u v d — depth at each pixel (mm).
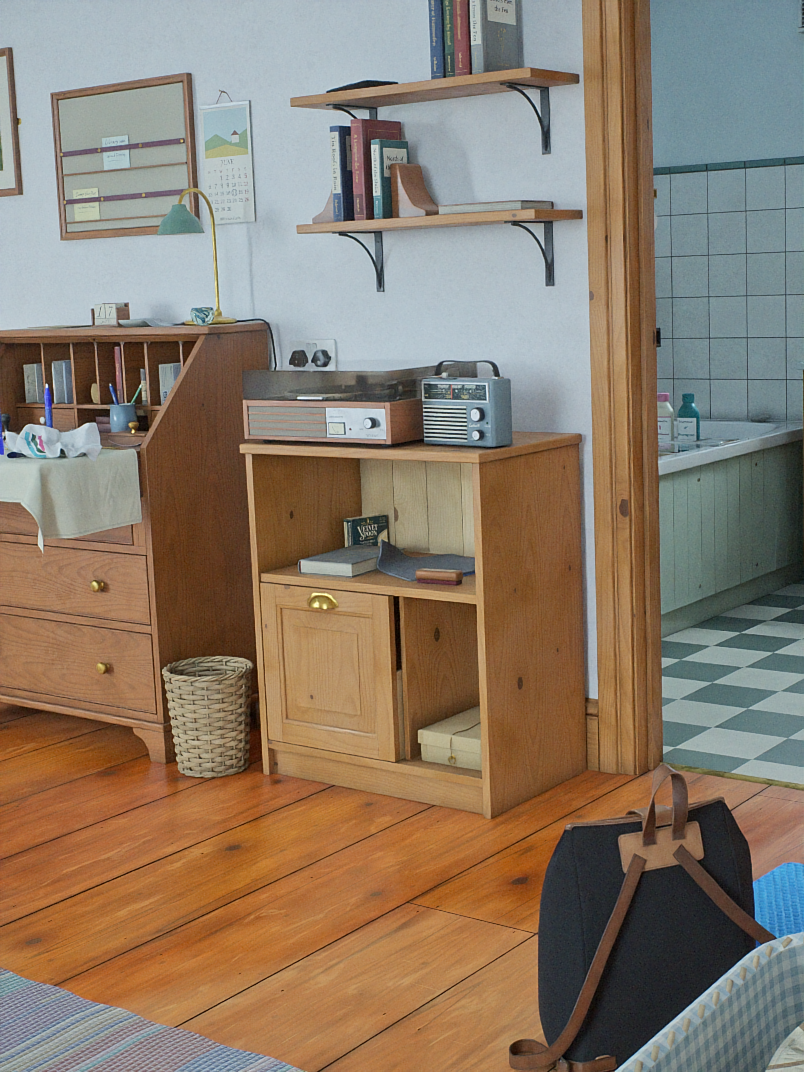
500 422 3405
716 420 6118
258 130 4125
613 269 3567
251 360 4131
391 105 3860
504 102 3681
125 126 4383
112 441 4018
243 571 4156
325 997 2646
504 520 3441
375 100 3734
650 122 3594
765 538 5586
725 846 2421
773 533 5636
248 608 4179
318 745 3740
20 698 4265
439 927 2911
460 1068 2389
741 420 6067
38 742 4205
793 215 5833
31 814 3629
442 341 3882
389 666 3578
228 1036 2522
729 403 6093
